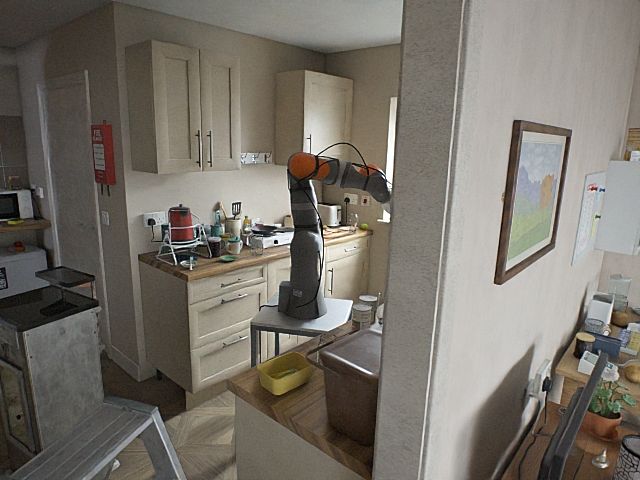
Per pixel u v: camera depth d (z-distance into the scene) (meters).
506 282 1.086
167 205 2.828
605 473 1.378
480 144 0.804
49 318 1.739
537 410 1.752
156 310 2.673
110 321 3.095
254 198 3.386
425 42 0.705
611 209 2.116
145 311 2.783
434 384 0.803
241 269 2.653
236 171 3.208
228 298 2.613
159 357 2.749
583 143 1.537
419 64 0.719
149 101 2.345
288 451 1.196
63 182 3.327
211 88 2.576
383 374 0.872
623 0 1.712
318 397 1.266
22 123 3.833
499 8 0.768
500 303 1.077
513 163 0.934
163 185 2.782
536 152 1.070
